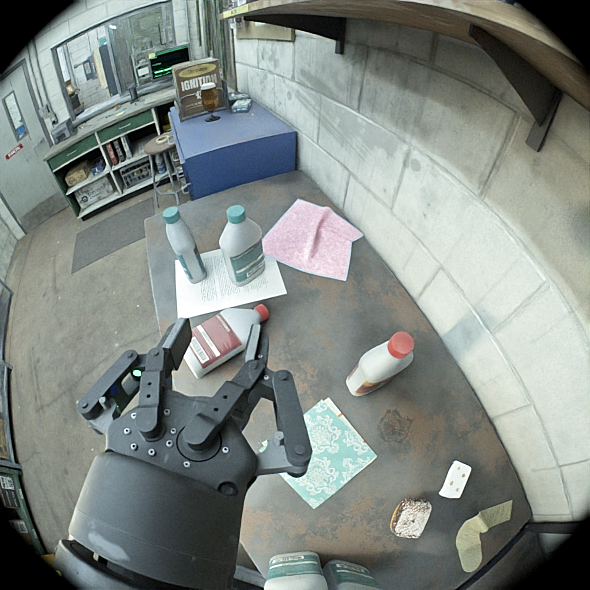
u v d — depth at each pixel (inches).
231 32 39.78
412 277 27.38
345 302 27.69
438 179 18.85
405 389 22.71
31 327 59.28
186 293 27.93
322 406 21.93
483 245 17.18
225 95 41.37
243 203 36.03
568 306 11.06
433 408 21.57
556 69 2.64
